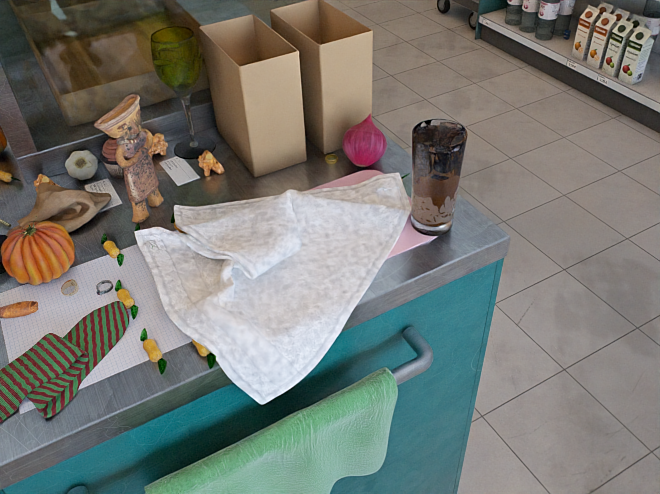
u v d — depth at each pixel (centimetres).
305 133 107.5
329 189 95.2
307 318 75.8
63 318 78.0
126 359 72.7
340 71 95.5
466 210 91.1
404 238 86.6
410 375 81.2
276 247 81.9
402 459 111.9
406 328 87.4
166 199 95.9
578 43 289.9
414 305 85.1
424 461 117.4
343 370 85.5
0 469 63.5
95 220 92.7
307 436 75.6
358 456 85.5
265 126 94.4
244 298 78.8
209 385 72.4
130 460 73.7
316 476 80.2
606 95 285.8
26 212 94.8
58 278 83.5
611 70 278.6
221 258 80.8
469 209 91.3
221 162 103.0
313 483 80.7
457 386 106.1
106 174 101.7
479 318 96.3
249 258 79.6
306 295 78.8
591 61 286.7
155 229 85.8
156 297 80.1
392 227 87.2
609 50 276.1
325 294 78.6
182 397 71.3
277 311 77.0
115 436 69.4
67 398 68.7
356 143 96.1
